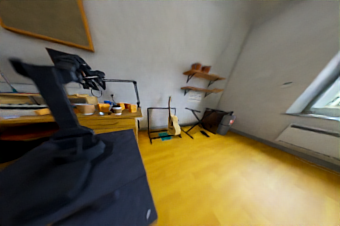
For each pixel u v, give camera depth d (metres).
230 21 1.255
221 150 1.098
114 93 1.091
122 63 0.977
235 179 0.700
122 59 0.960
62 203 0.172
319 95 1.119
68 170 0.213
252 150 1.148
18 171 0.237
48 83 0.198
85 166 0.232
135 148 0.375
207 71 1.290
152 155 0.914
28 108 0.490
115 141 0.419
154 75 1.185
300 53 1.027
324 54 0.898
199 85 1.603
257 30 1.368
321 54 0.912
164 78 1.263
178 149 1.054
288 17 1.089
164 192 0.568
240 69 1.625
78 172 0.209
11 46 0.653
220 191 0.599
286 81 1.136
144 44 0.976
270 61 1.259
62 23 0.662
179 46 1.136
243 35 1.465
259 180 0.706
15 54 0.676
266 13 1.216
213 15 1.123
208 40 1.258
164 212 0.469
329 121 0.896
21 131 0.579
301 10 1.003
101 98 1.059
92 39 0.800
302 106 1.184
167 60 1.159
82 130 0.266
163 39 1.026
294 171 0.830
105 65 0.926
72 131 0.252
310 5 0.951
